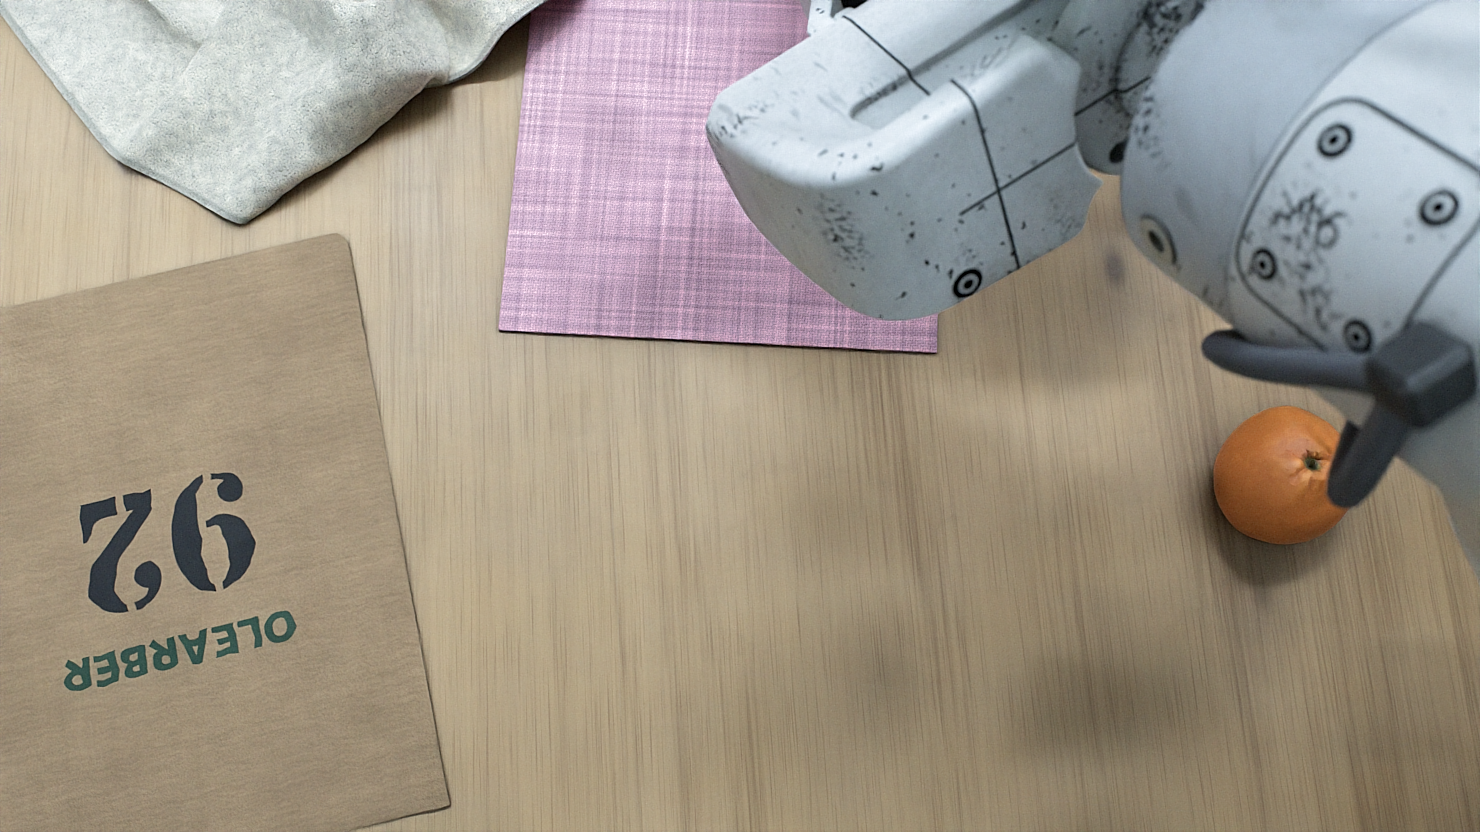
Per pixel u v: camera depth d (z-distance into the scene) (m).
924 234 0.279
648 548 0.550
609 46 0.600
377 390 0.566
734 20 0.603
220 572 0.547
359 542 0.549
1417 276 0.195
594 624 0.542
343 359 0.567
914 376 0.566
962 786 0.527
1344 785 0.526
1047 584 0.545
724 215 0.581
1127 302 0.573
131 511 0.553
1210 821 0.523
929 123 0.263
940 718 0.533
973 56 0.290
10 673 0.538
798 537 0.550
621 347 0.570
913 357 0.568
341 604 0.544
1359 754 0.529
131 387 0.566
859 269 0.288
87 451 0.559
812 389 0.565
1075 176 0.287
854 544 0.549
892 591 0.545
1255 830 0.522
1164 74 0.240
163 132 0.582
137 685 0.537
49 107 0.598
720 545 0.550
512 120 0.595
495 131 0.594
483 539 0.551
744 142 0.293
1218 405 0.562
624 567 0.548
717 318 0.570
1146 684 0.535
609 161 0.587
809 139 0.282
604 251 0.577
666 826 0.524
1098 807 0.524
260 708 0.534
